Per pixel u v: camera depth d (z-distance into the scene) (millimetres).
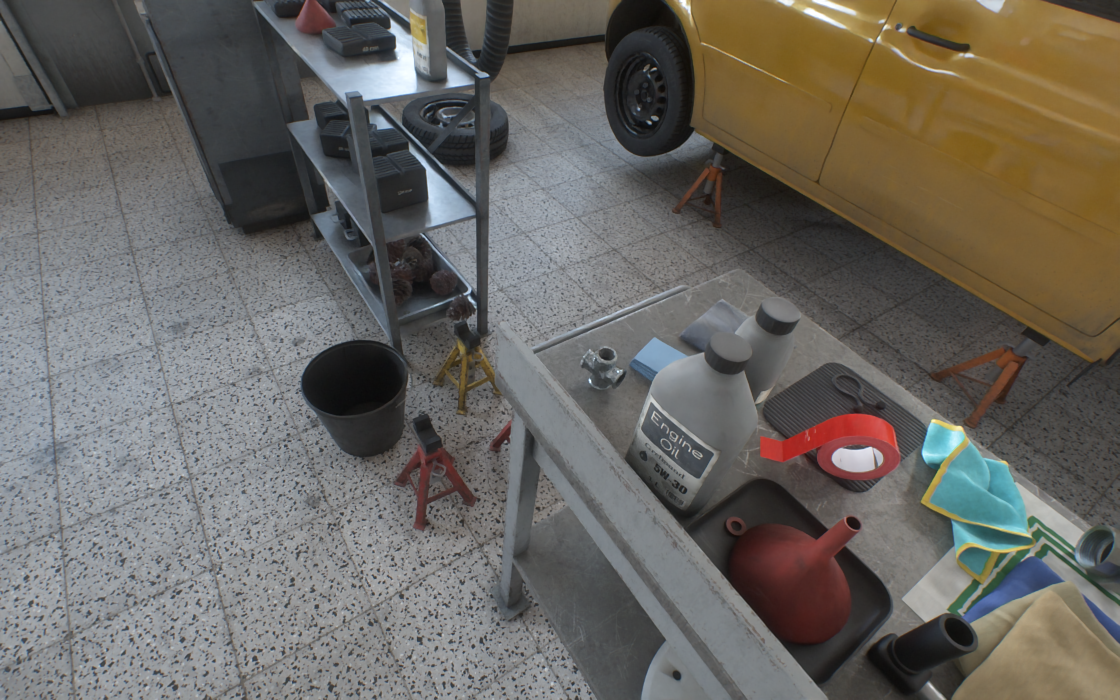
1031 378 2068
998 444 1827
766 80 2027
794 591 499
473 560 1407
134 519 1406
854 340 2134
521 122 3260
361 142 1257
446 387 1797
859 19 1712
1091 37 1320
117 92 2973
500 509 1512
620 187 2817
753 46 2023
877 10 1667
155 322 1889
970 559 590
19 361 1725
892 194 1815
